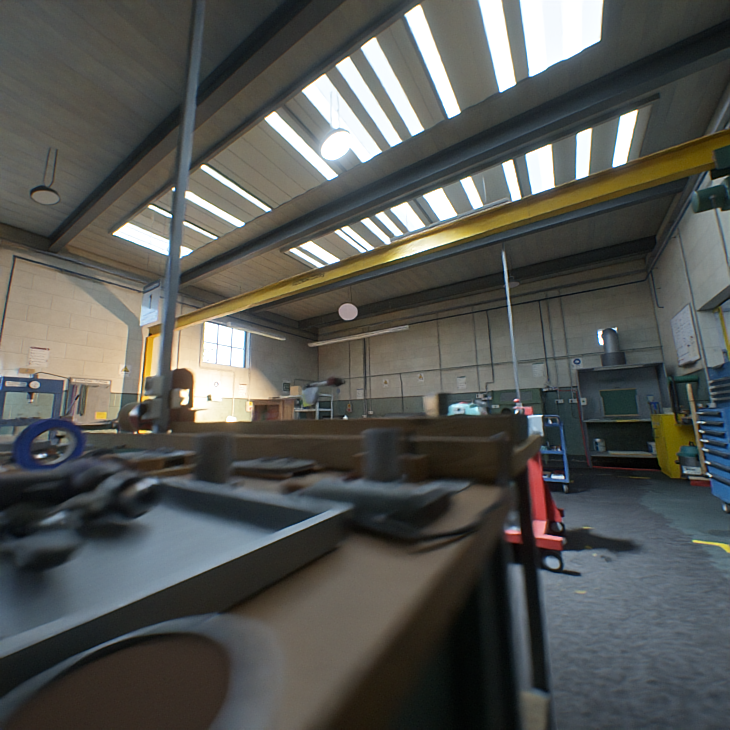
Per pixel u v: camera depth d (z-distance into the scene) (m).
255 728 0.103
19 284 4.699
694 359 4.412
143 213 4.459
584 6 2.269
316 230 4.630
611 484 4.248
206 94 2.813
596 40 2.484
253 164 3.656
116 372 5.628
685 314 4.526
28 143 3.311
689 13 2.336
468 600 0.456
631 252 5.557
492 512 0.380
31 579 0.221
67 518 0.224
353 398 9.397
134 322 5.956
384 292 7.628
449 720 0.420
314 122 3.139
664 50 2.575
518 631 1.425
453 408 2.523
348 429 0.773
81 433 0.772
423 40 2.461
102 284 5.590
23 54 2.500
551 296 6.954
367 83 2.778
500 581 0.599
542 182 4.029
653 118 3.136
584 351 6.500
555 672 1.189
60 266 5.126
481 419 0.612
